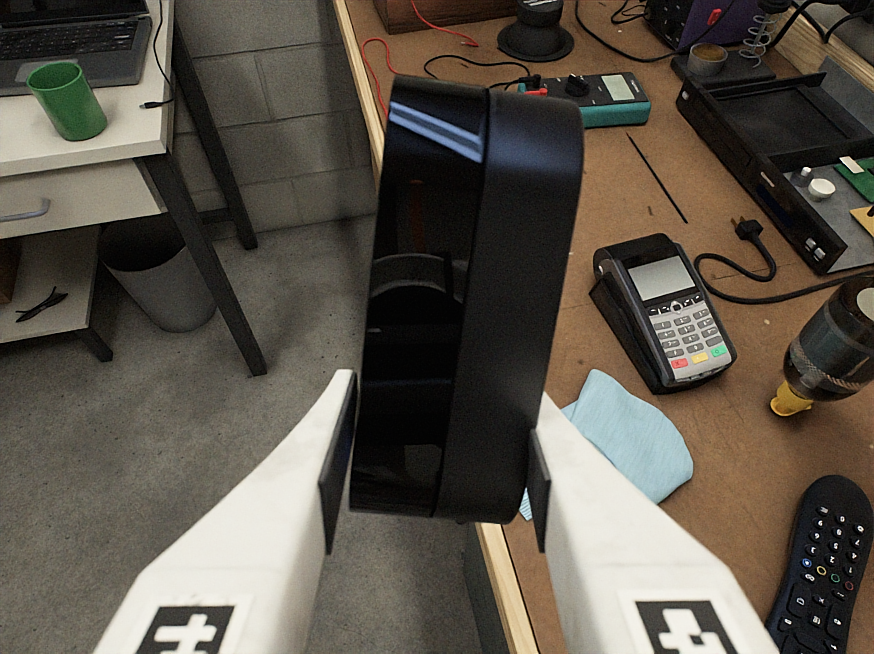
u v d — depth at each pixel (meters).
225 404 1.582
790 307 0.635
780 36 0.867
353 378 0.139
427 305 0.108
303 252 1.910
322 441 0.110
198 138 1.637
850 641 0.446
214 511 0.091
